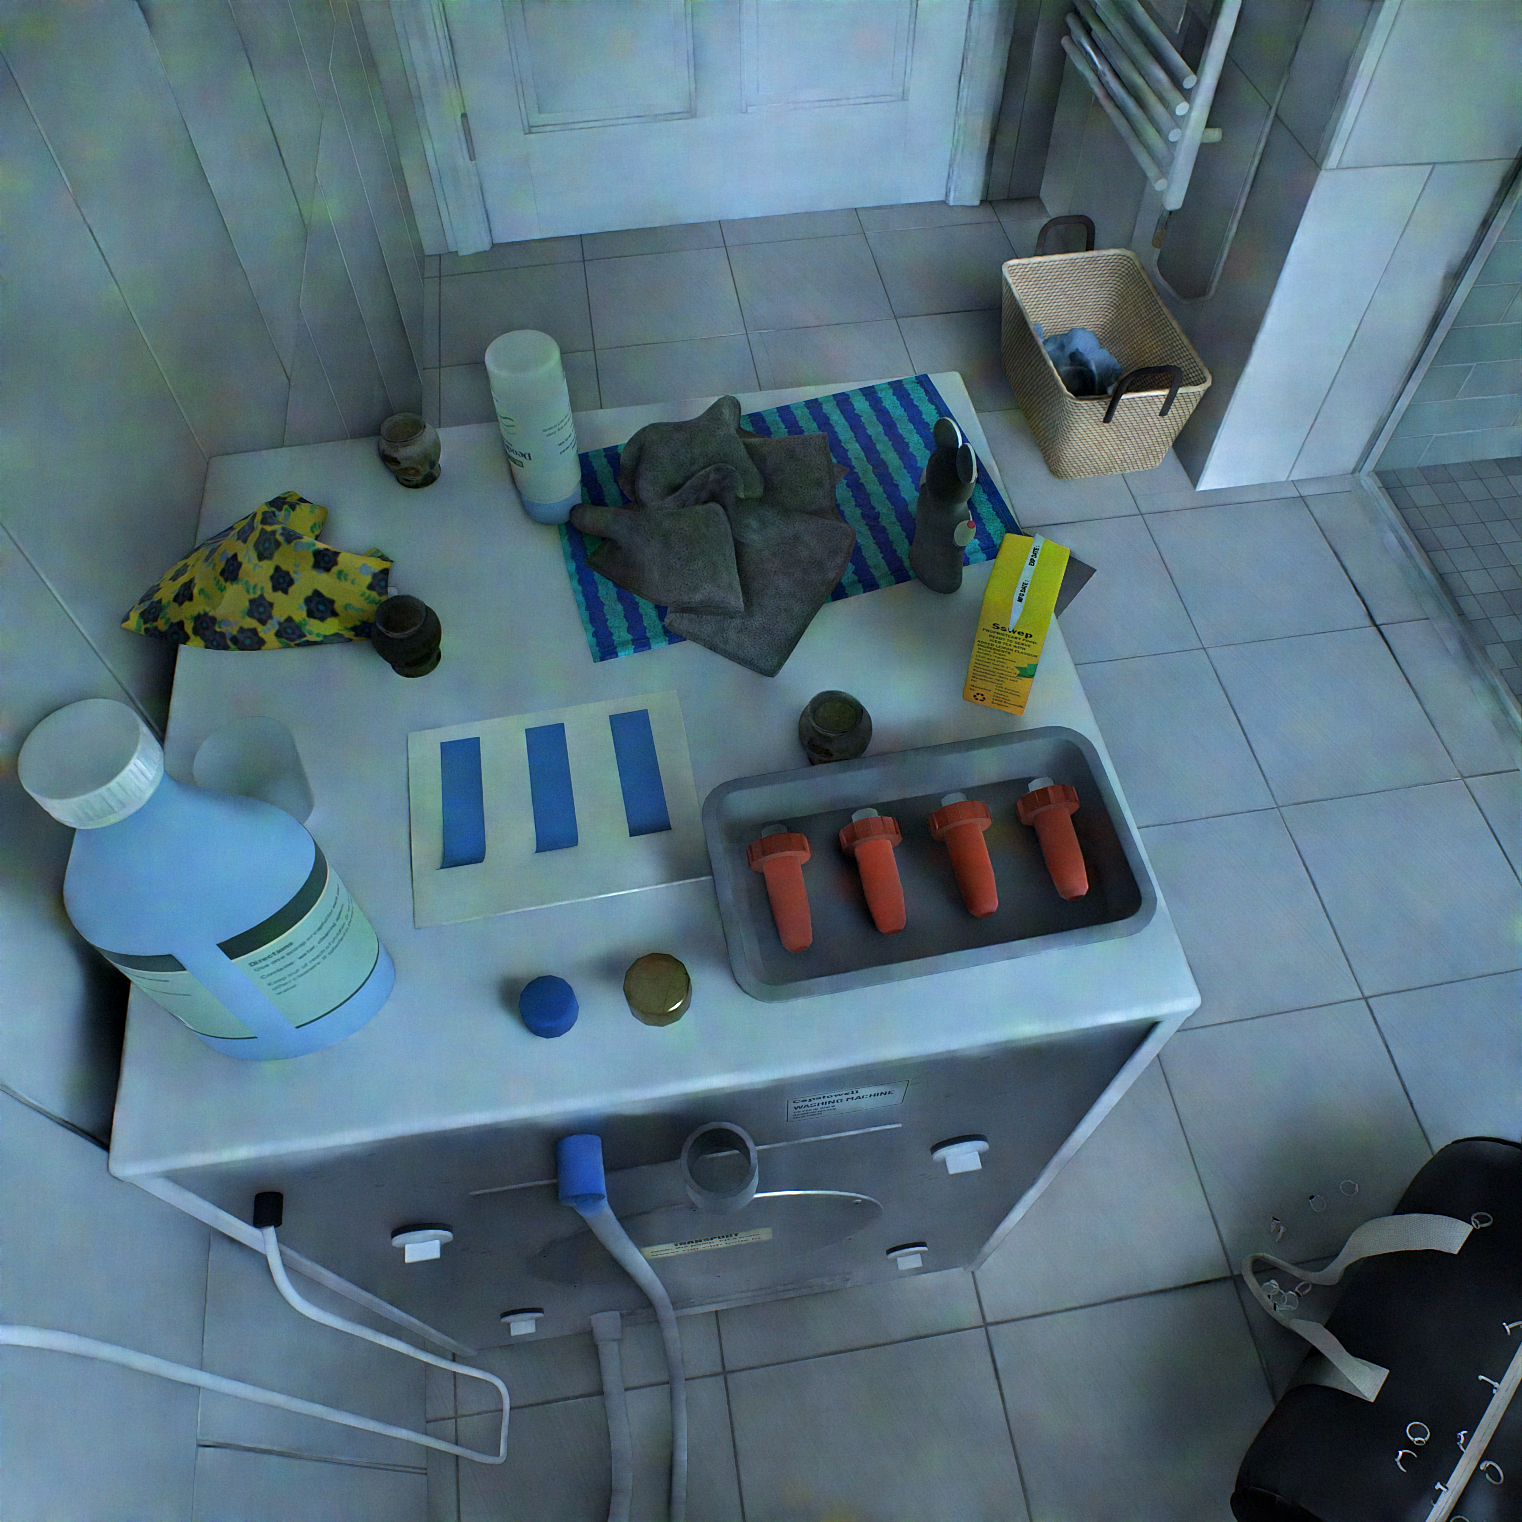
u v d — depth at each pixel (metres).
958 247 2.469
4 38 0.724
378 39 2.087
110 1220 0.677
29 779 0.430
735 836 0.700
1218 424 1.944
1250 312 1.792
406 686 0.768
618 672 0.773
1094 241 2.324
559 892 0.681
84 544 0.765
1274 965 1.568
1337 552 1.983
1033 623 0.680
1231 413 1.917
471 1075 0.624
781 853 0.658
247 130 1.256
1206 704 1.807
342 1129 0.608
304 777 0.729
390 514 0.854
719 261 2.443
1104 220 2.263
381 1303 0.977
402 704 0.760
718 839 0.672
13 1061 0.604
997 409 2.183
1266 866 1.651
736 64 2.240
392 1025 0.640
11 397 0.691
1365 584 1.944
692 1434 1.265
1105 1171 1.420
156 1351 0.705
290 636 0.769
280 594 0.755
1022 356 2.090
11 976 0.614
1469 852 1.661
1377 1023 1.521
